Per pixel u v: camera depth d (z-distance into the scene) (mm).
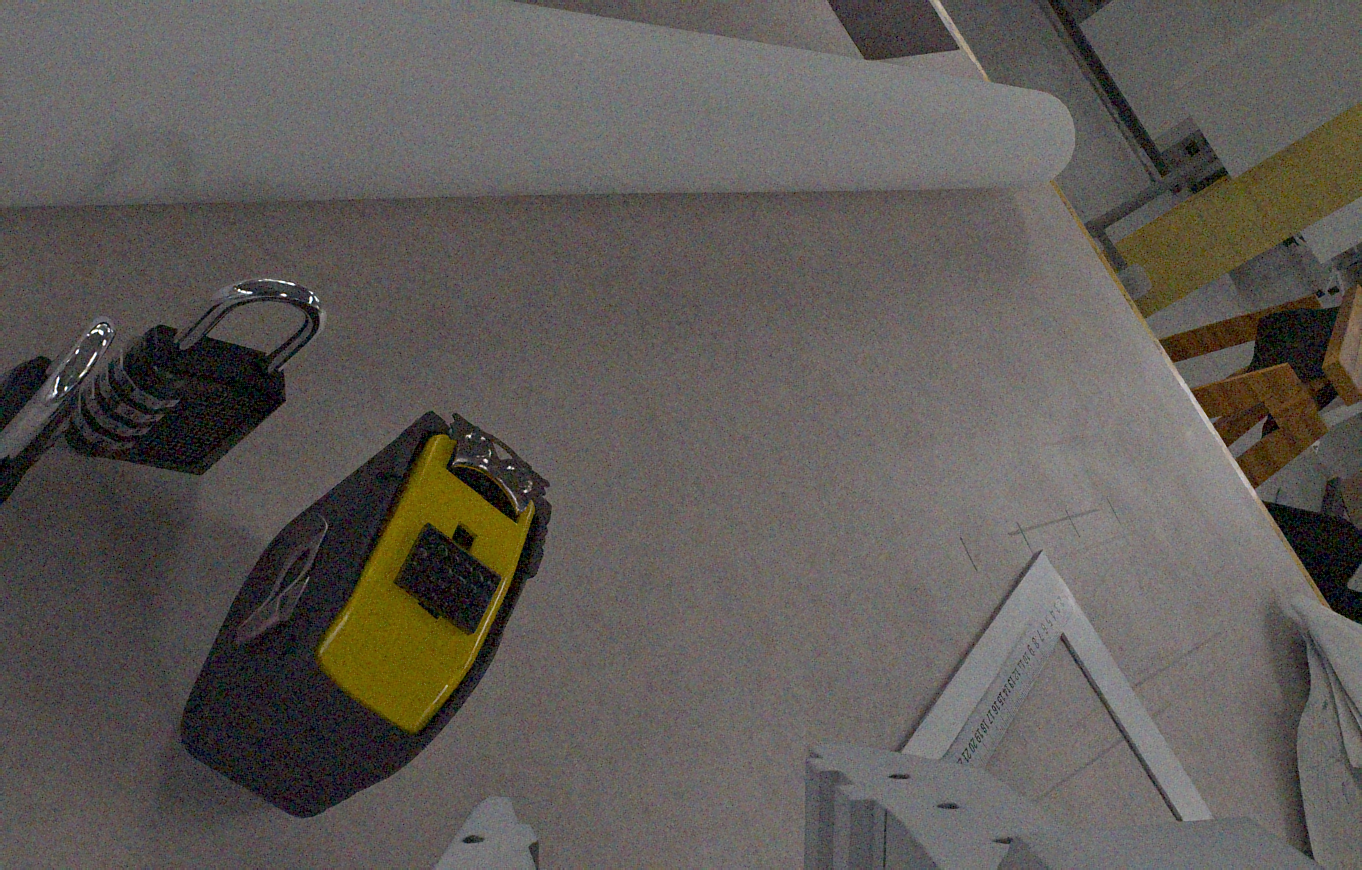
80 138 350
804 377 693
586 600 491
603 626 491
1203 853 85
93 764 332
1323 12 2365
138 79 356
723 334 654
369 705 323
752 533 591
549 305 561
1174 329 4814
